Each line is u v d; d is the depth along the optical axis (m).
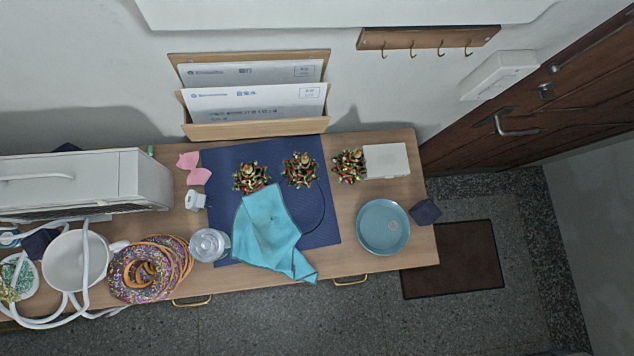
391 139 0.813
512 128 1.016
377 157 0.762
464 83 0.626
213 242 0.610
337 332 1.631
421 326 1.686
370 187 0.778
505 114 0.855
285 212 0.735
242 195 0.702
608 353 1.584
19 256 0.647
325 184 0.762
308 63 0.491
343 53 0.494
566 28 0.494
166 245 0.601
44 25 0.369
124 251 0.526
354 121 0.797
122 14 0.366
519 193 1.926
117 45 0.417
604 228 1.553
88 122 0.635
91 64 0.451
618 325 1.526
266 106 0.512
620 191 1.469
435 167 1.550
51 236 0.633
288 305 1.632
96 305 0.653
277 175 0.753
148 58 0.452
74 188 0.510
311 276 0.714
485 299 1.758
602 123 1.079
